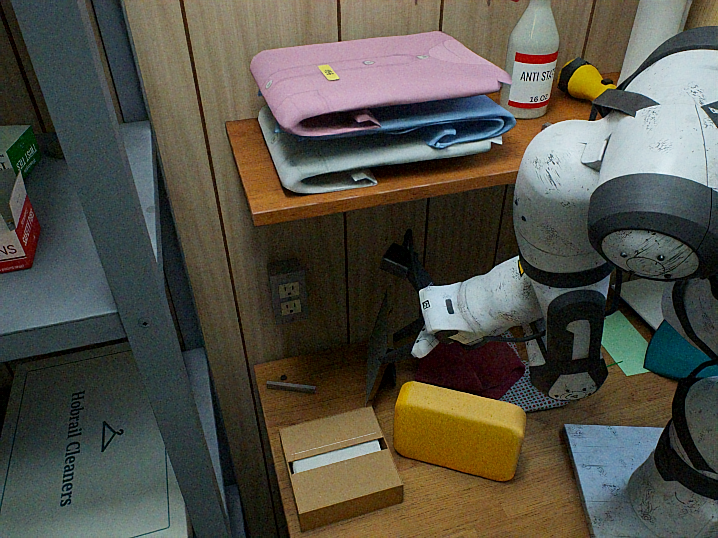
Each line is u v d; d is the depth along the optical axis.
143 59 0.757
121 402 0.877
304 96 0.627
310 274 1.044
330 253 1.030
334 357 1.124
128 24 0.695
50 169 0.676
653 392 1.048
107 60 0.746
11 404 0.876
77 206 0.610
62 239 0.561
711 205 0.402
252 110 0.839
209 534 0.697
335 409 1.025
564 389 0.763
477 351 1.120
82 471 0.784
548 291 0.637
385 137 0.705
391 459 0.886
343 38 0.817
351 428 0.932
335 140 0.701
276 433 0.986
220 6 0.747
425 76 0.670
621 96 0.497
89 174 0.404
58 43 0.352
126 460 0.797
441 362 1.091
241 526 1.225
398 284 1.122
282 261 1.003
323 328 1.131
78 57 0.360
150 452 0.806
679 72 0.453
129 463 0.793
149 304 0.481
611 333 1.167
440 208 1.044
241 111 0.835
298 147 0.691
